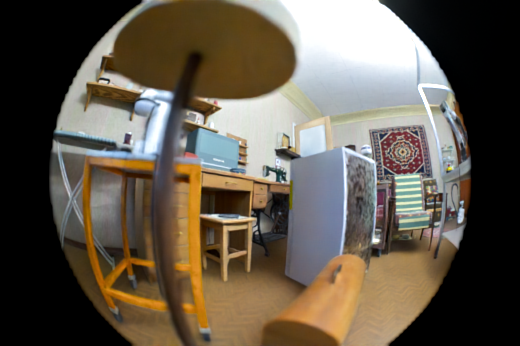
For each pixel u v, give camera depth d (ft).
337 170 2.647
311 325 0.745
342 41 5.033
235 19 0.406
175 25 0.372
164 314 1.446
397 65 4.910
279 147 8.820
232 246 4.750
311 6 3.372
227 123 6.394
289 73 0.758
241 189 4.201
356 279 1.438
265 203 5.237
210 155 4.333
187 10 0.305
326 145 8.753
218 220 3.232
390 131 9.985
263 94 0.981
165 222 0.488
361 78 7.384
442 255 1.615
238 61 0.677
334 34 4.737
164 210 0.491
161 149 0.509
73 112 1.634
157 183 0.494
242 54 0.627
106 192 2.921
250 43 0.554
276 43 0.548
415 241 3.989
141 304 0.966
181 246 2.839
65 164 1.642
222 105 6.215
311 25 4.535
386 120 10.254
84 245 1.934
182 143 4.913
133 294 1.584
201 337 1.188
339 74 7.619
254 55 0.635
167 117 0.528
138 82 0.692
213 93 0.960
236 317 1.821
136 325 0.843
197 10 0.321
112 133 3.062
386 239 5.088
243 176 4.218
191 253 1.320
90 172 0.982
